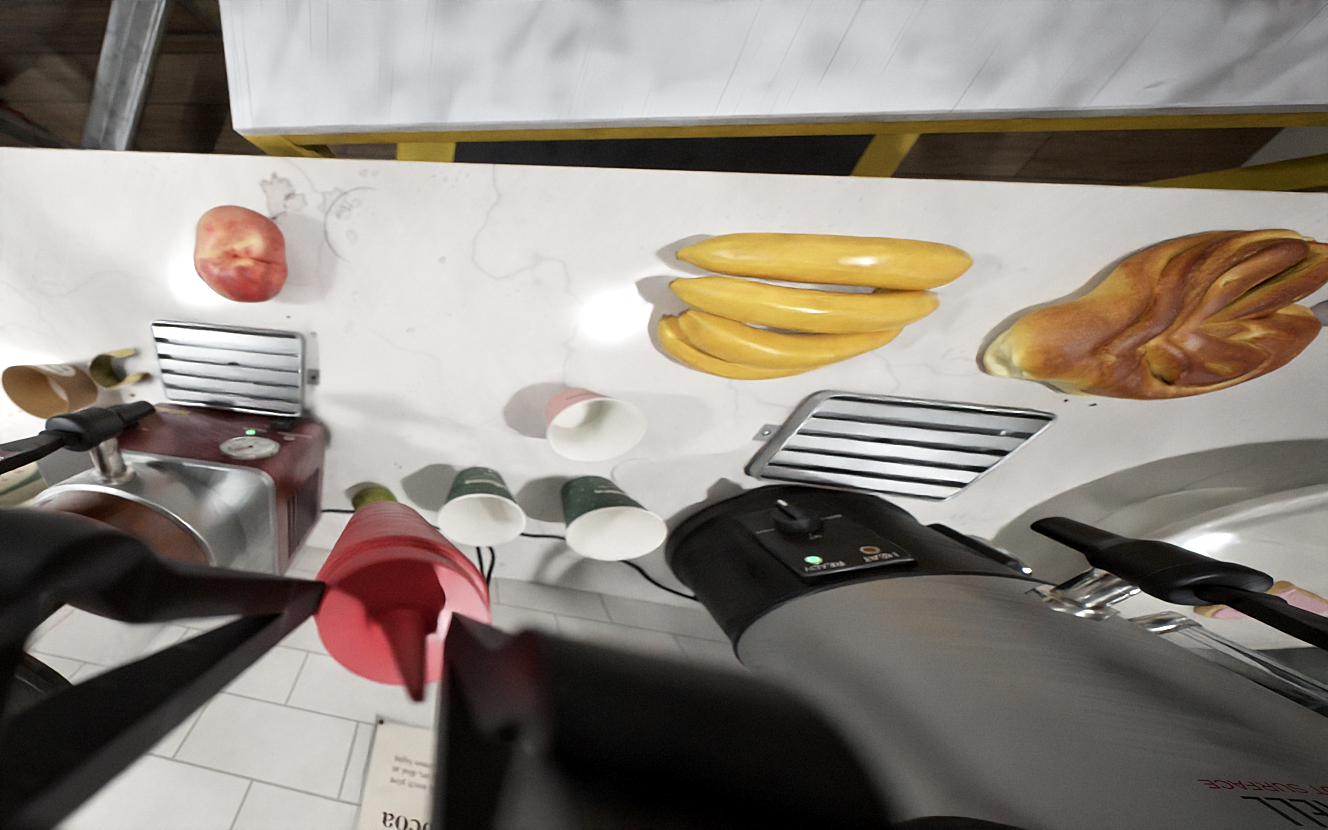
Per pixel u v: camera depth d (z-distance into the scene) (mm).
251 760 366
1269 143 757
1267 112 243
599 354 410
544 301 390
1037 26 233
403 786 353
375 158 1019
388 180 357
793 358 323
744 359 337
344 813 334
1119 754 199
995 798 213
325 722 402
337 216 380
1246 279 271
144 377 525
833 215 317
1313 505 306
